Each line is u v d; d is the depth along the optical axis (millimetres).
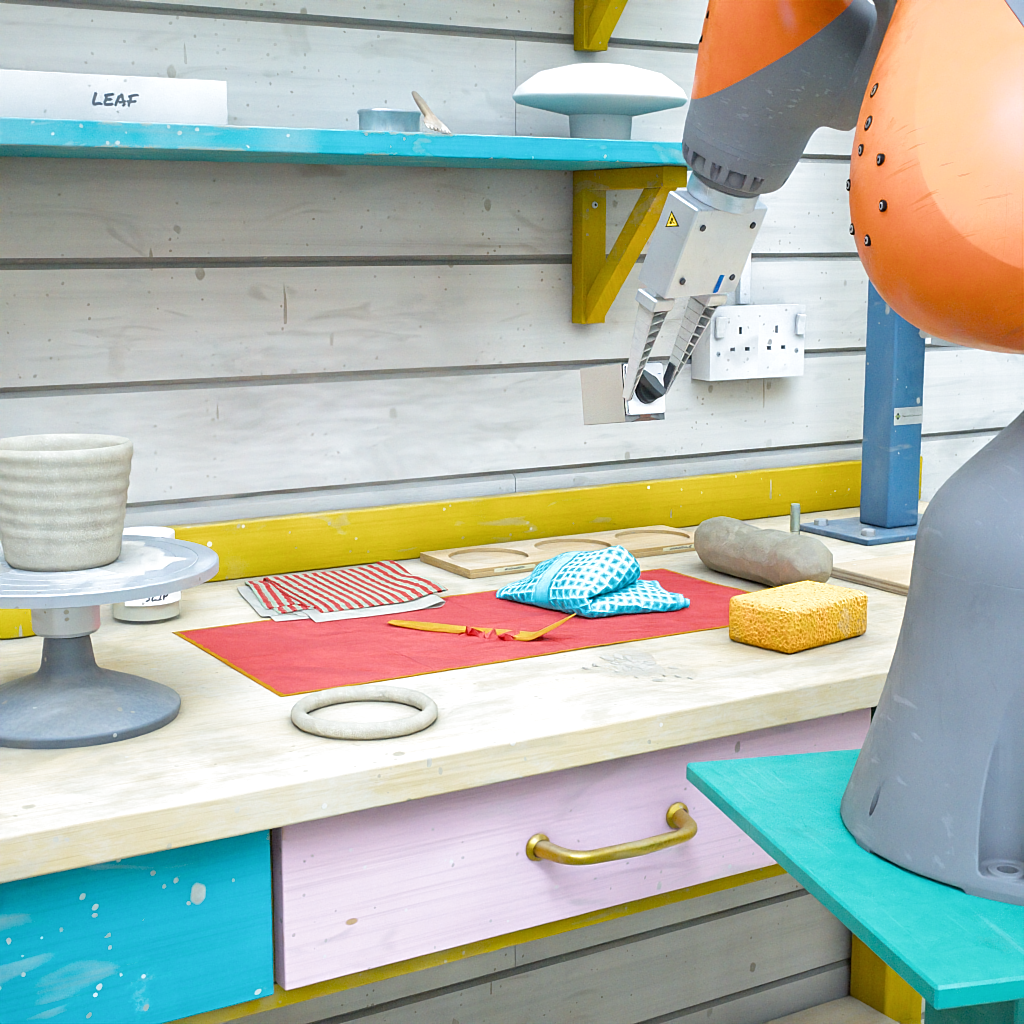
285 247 1650
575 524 1862
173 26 1557
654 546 1777
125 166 1552
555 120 1794
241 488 1662
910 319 869
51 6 1496
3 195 1497
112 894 1022
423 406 1760
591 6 1772
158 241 1580
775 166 1349
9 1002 997
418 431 1761
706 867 1280
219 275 1617
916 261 826
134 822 990
